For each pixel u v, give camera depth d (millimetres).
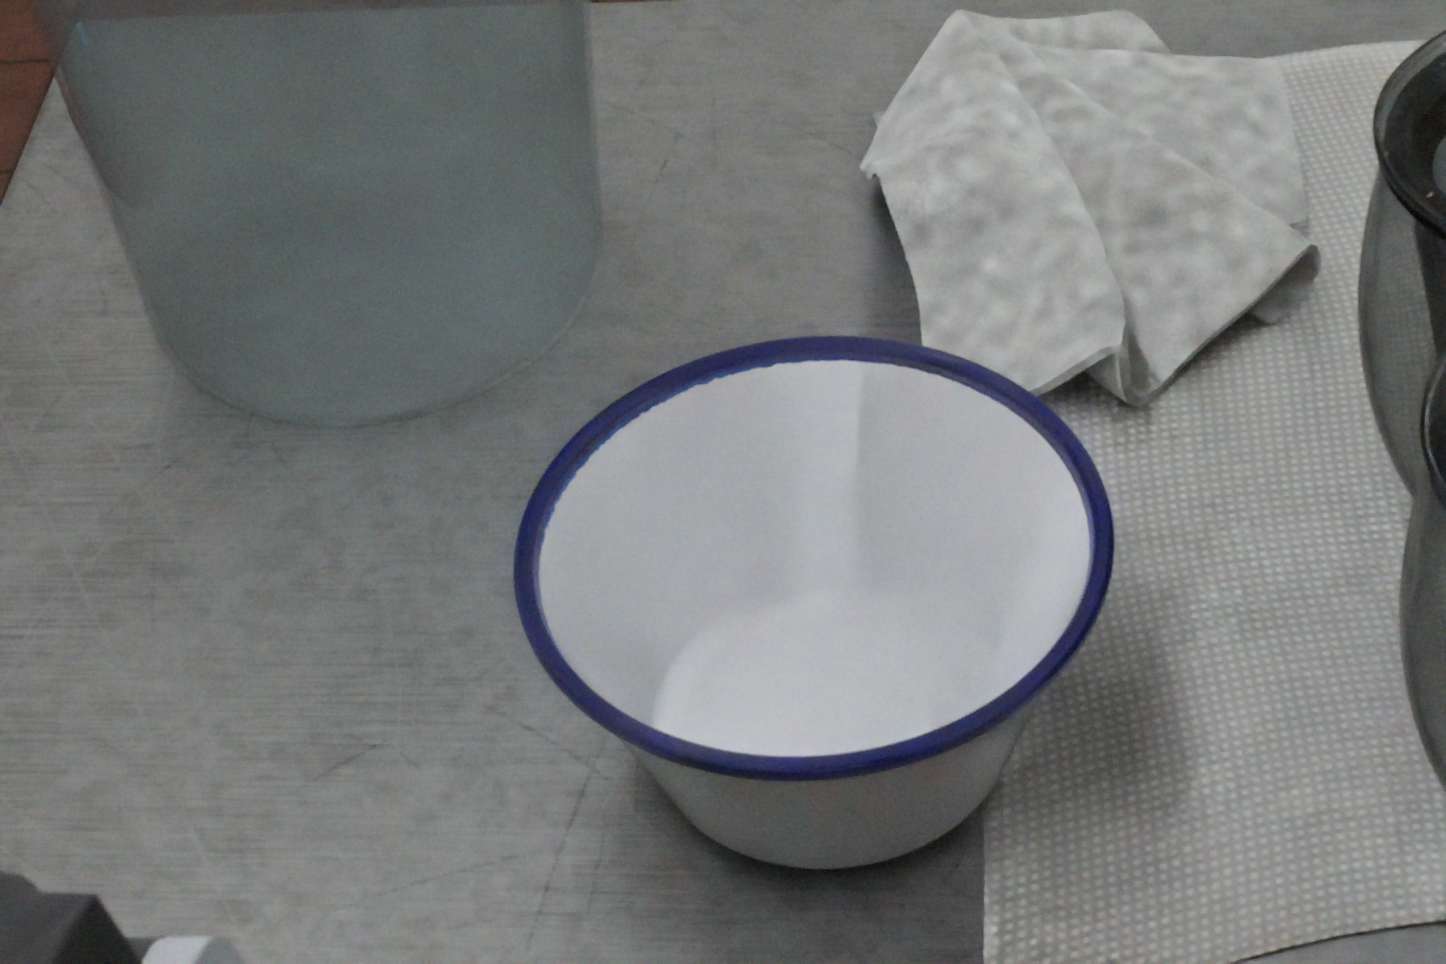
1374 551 641
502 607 653
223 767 625
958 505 616
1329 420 673
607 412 602
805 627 636
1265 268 691
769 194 755
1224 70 753
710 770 532
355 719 632
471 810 610
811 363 614
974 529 615
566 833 603
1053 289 685
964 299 701
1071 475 580
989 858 587
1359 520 648
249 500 686
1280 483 659
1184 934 568
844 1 817
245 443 701
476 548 668
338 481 688
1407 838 581
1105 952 567
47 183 787
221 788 620
